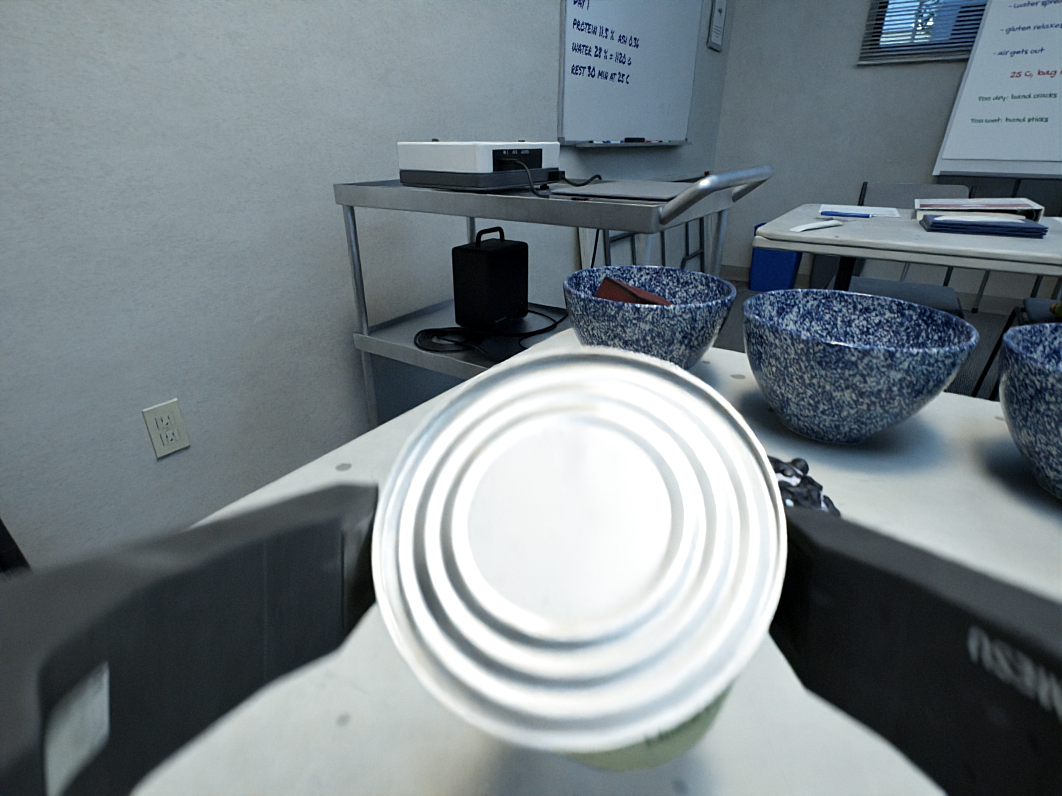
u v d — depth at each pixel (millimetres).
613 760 117
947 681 70
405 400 1784
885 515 331
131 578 68
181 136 1073
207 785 192
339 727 211
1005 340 351
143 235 1058
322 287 1422
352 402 1598
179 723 73
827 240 1288
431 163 1104
